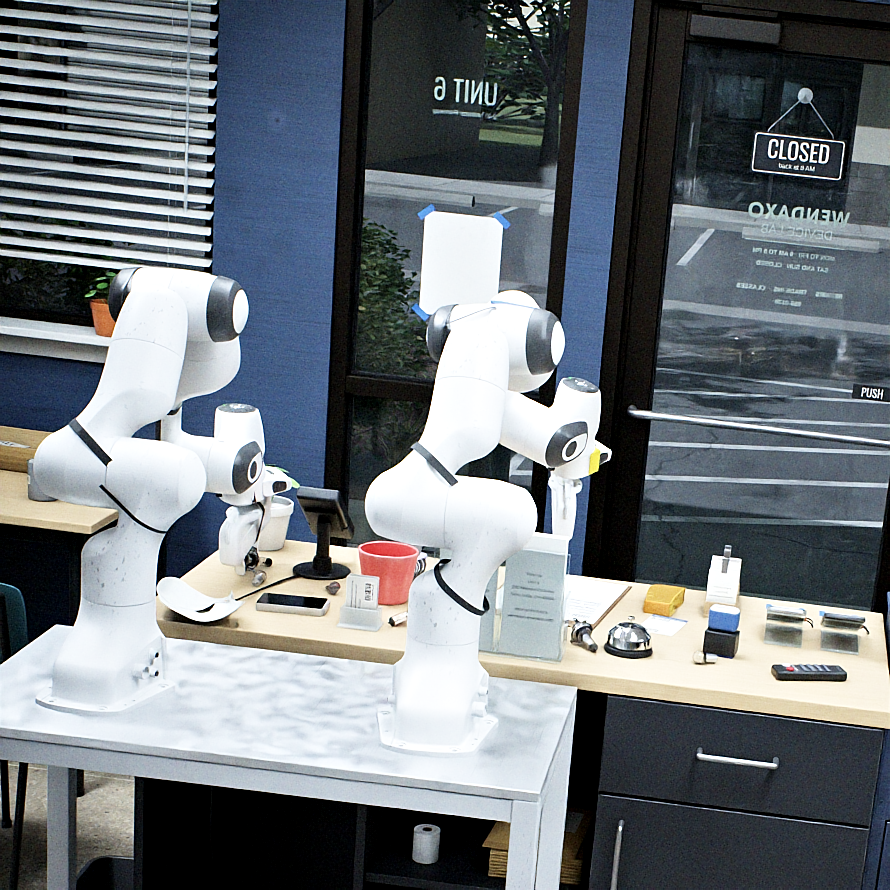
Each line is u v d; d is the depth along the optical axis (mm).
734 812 3053
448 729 2640
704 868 3088
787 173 4798
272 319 4954
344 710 2771
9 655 3673
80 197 4956
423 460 2635
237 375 5009
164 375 2695
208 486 3140
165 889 3349
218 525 5142
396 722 2664
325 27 4715
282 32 4728
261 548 3506
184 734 2610
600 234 4809
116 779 4735
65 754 2574
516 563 3007
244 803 3730
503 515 2618
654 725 3019
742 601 3522
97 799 4602
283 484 3300
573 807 3415
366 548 3280
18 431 4939
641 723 3020
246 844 3757
